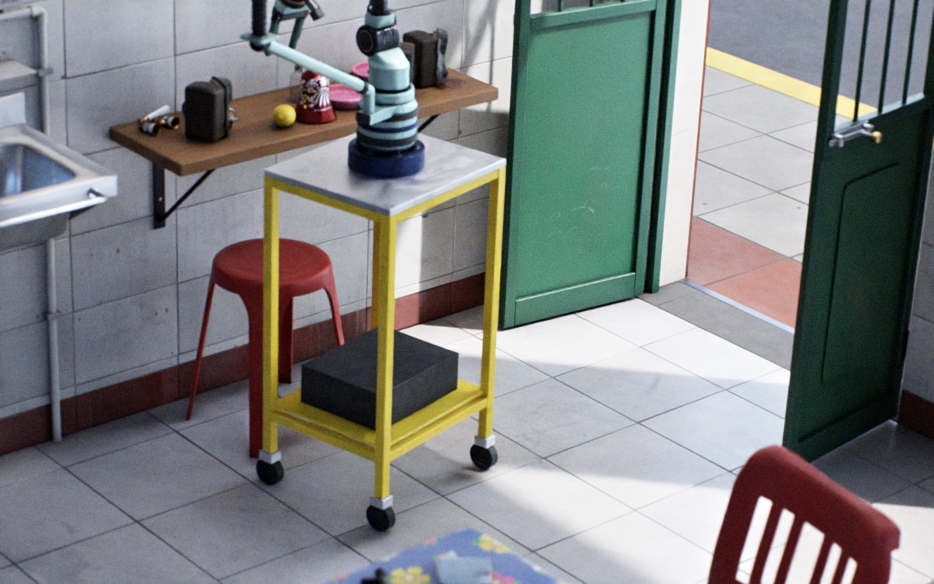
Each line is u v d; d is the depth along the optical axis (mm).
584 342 6302
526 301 6342
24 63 5216
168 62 5486
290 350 5928
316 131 5463
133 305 5673
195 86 5322
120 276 5614
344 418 5341
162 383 5823
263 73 5691
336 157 5241
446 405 5432
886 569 3802
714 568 4128
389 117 5090
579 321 6428
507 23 6189
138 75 5441
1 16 5105
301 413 5361
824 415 5687
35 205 4862
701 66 6471
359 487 5494
